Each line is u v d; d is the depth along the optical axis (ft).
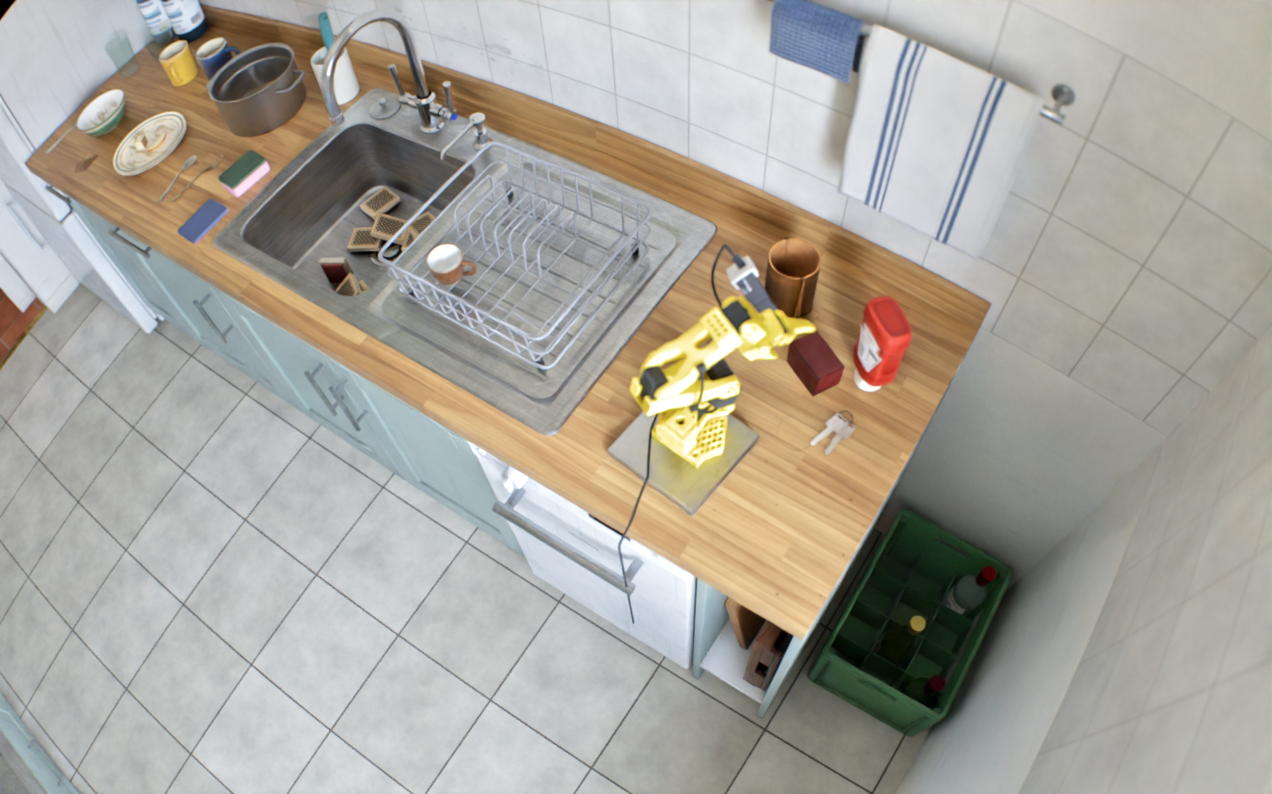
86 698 6.703
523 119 5.050
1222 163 2.731
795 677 6.768
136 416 7.787
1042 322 4.152
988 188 3.368
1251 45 2.216
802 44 3.260
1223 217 2.934
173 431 7.704
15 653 6.850
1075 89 2.913
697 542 3.997
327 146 5.078
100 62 5.514
